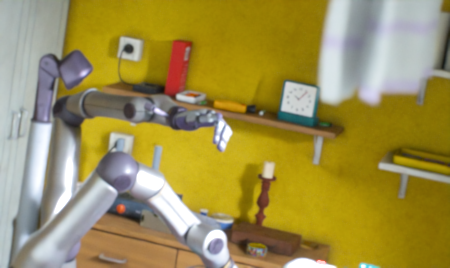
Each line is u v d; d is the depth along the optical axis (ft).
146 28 15.172
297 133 14.858
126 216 14.618
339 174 14.792
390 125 14.554
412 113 14.468
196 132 15.185
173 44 14.751
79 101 10.672
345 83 3.104
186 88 15.143
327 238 14.936
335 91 2.923
